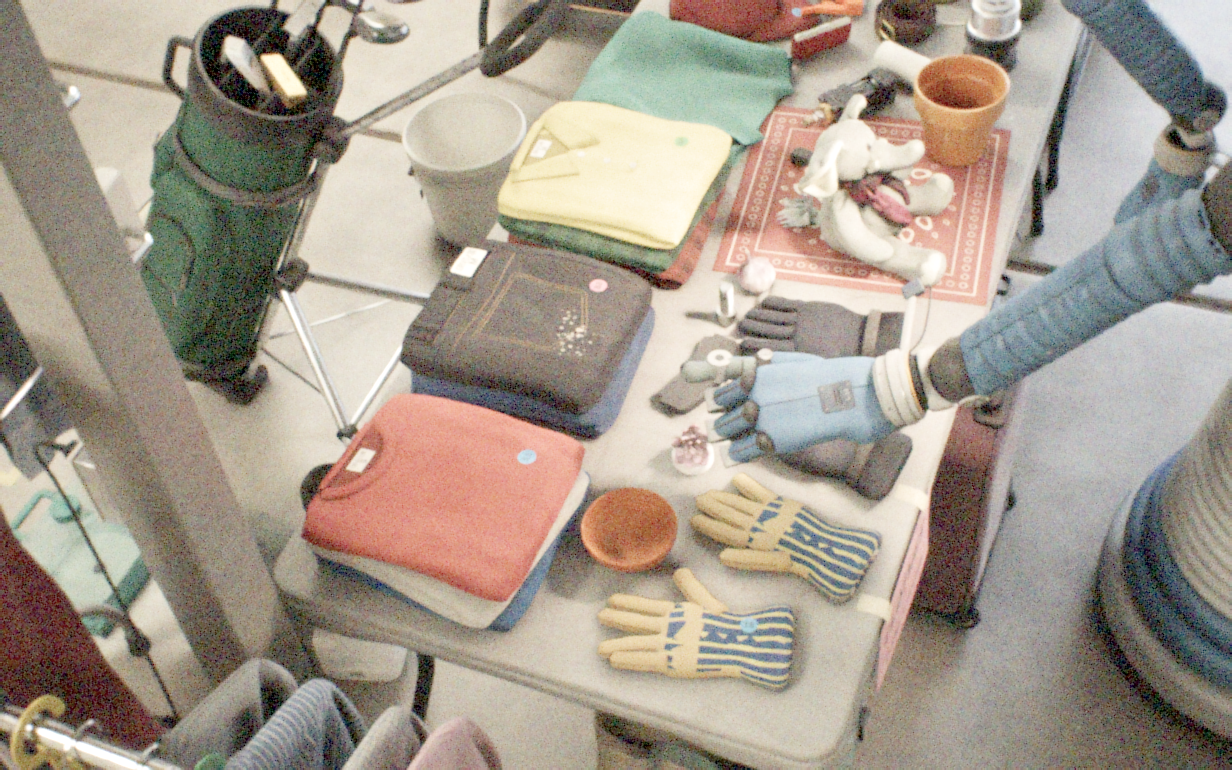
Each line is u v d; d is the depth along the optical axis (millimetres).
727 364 1816
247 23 2475
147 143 3740
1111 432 2925
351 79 3860
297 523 2912
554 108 2339
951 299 2166
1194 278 1457
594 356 1991
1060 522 2792
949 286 2183
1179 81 2067
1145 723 2509
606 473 1996
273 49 2530
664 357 2129
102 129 3791
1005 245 2240
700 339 2147
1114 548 2602
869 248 2155
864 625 1813
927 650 2630
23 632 1620
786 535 1878
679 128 2288
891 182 2193
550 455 1909
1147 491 2595
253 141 2392
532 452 1912
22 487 3021
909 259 2172
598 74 2489
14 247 1356
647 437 2033
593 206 2182
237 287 2758
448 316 2053
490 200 3282
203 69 2350
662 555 1841
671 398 2054
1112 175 3419
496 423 1951
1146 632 2485
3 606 1573
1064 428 2939
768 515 1901
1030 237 3302
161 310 2770
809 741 1716
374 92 3816
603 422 2031
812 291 2196
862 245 2157
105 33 4075
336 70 2334
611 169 2234
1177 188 2203
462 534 1829
